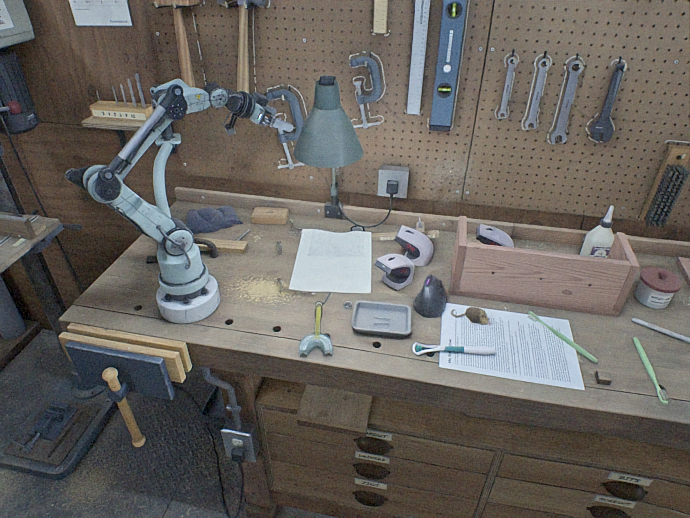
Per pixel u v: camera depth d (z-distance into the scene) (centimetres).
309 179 150.6
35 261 160.6
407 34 120.9
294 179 151.8
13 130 145.0
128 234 184.4
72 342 109.1
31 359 217.2
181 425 189.9
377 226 149.0
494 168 135.8
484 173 137.2
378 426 120.6
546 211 139.8
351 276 128.0
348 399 124.4
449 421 121.1
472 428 119.5
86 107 156.1
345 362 103.6
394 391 103.3
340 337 109.7
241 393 124.3
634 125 121.3
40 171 175.9
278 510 162.5
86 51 144.7
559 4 110.0
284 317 115.2
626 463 110.9
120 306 118.7
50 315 173.3
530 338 109.5
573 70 117.3
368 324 112.8
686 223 132.6
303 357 104.8
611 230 128.0
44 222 141.6
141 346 107.8
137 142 88.0
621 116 120.8
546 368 102.2
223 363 110.5
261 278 127.6
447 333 110.7
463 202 143.8
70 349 108.8
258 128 144.4
